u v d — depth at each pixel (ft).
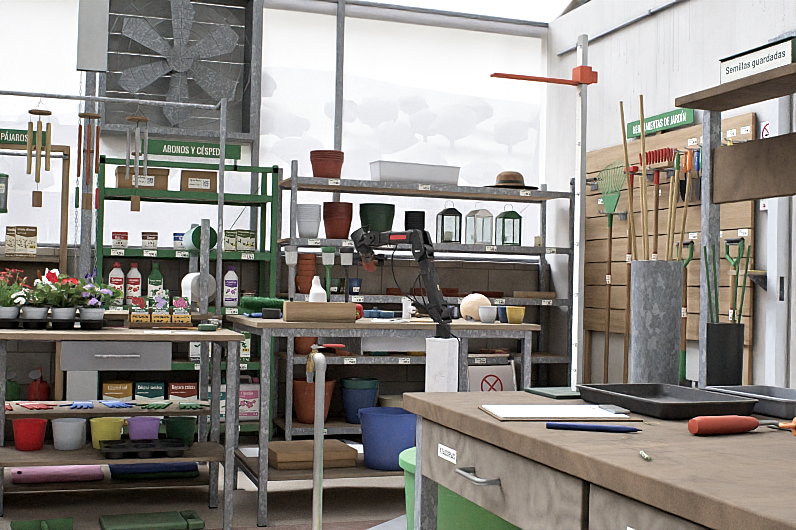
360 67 22.317
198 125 21.633
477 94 23.237
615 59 20.782
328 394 20.483
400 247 20.522
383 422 13.949
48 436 19.793
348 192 21.779
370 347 13.990
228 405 12.909
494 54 23.387
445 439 5.657
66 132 20.285
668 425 4.970
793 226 15.498
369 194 21.933
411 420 14.087
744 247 16.380
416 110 22.744
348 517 13.875
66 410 14.228
